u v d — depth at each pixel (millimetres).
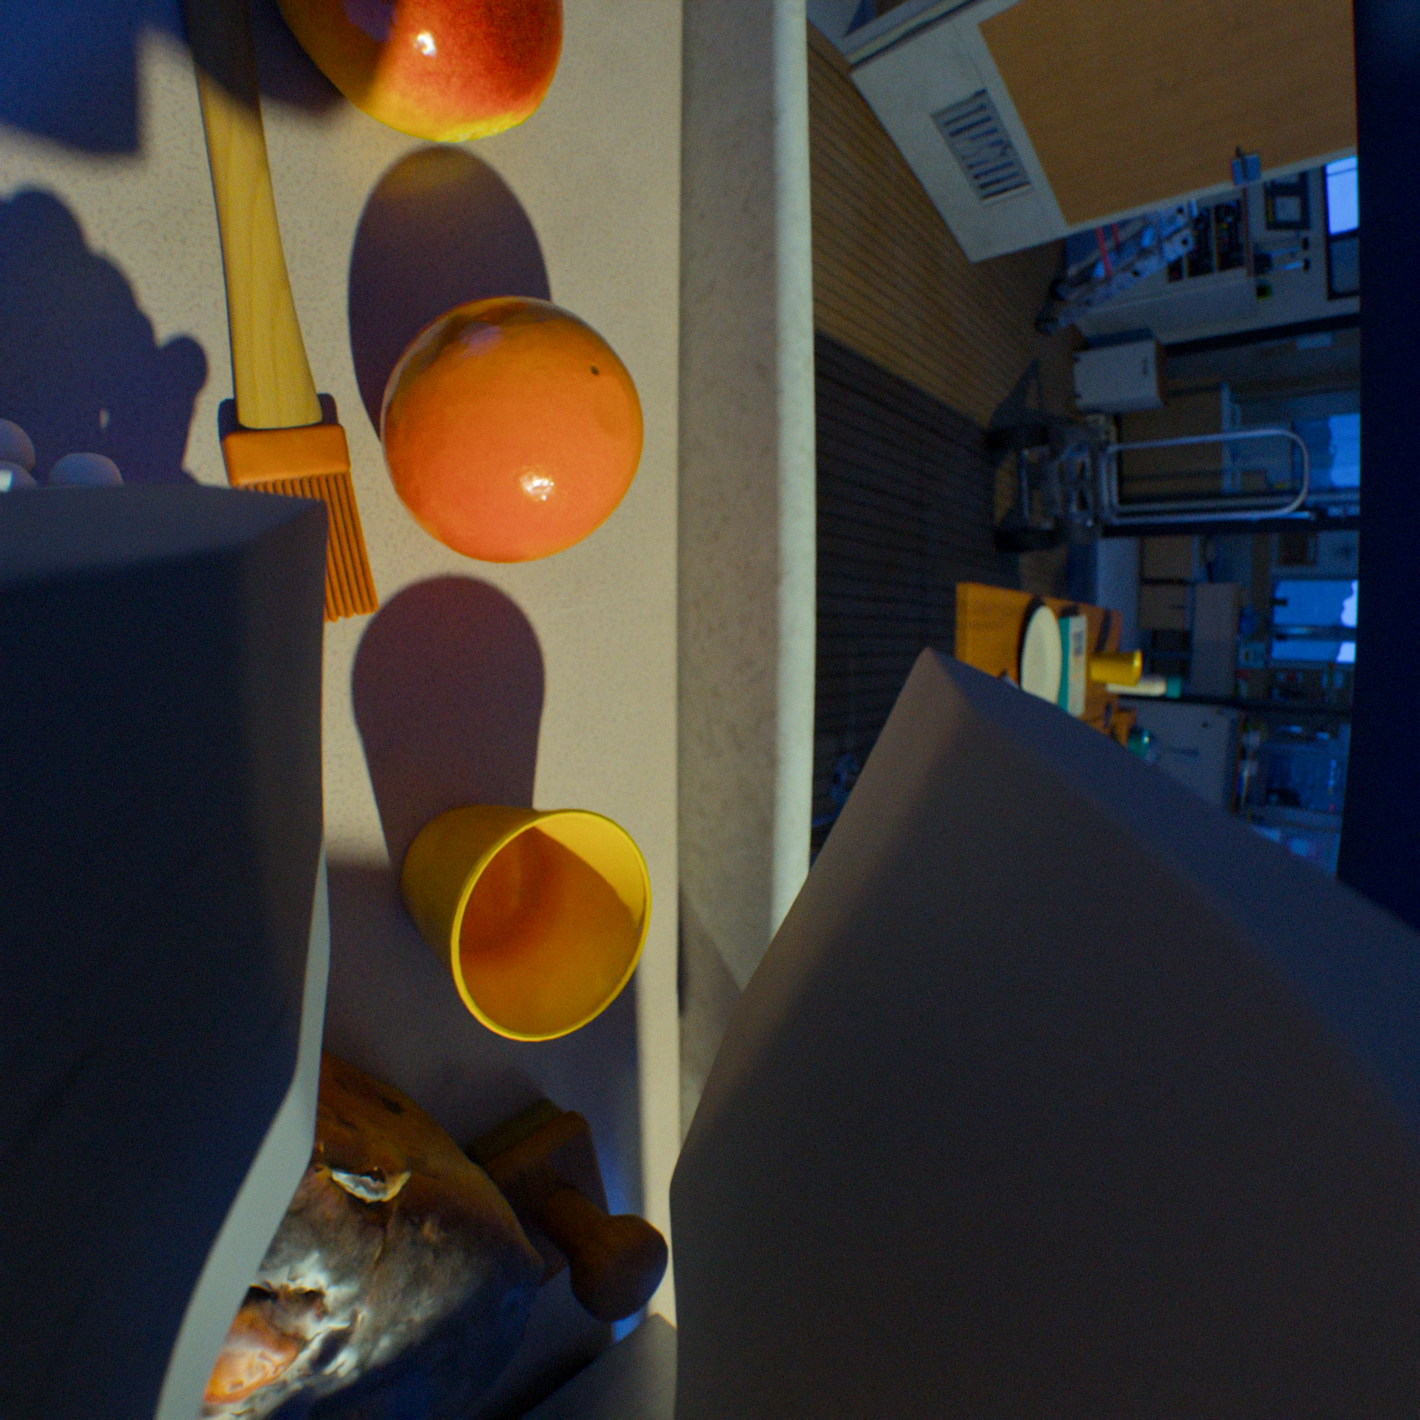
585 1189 256
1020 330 2962
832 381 1892
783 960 72
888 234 2074
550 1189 243
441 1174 173
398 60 163
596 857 235
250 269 165
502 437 165
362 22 153
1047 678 1156
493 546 189
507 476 170
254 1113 50
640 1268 212
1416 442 167
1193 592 4934
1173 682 1420
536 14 175
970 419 2574
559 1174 246
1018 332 2943
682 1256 68
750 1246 54
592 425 175
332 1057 198
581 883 244
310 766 61
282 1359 110
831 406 1896
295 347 177
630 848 221
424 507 181
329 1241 124
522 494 174
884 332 2081
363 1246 131
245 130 157
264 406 173
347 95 175
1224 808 3595
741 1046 73
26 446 109
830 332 1872
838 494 1946
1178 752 3767
